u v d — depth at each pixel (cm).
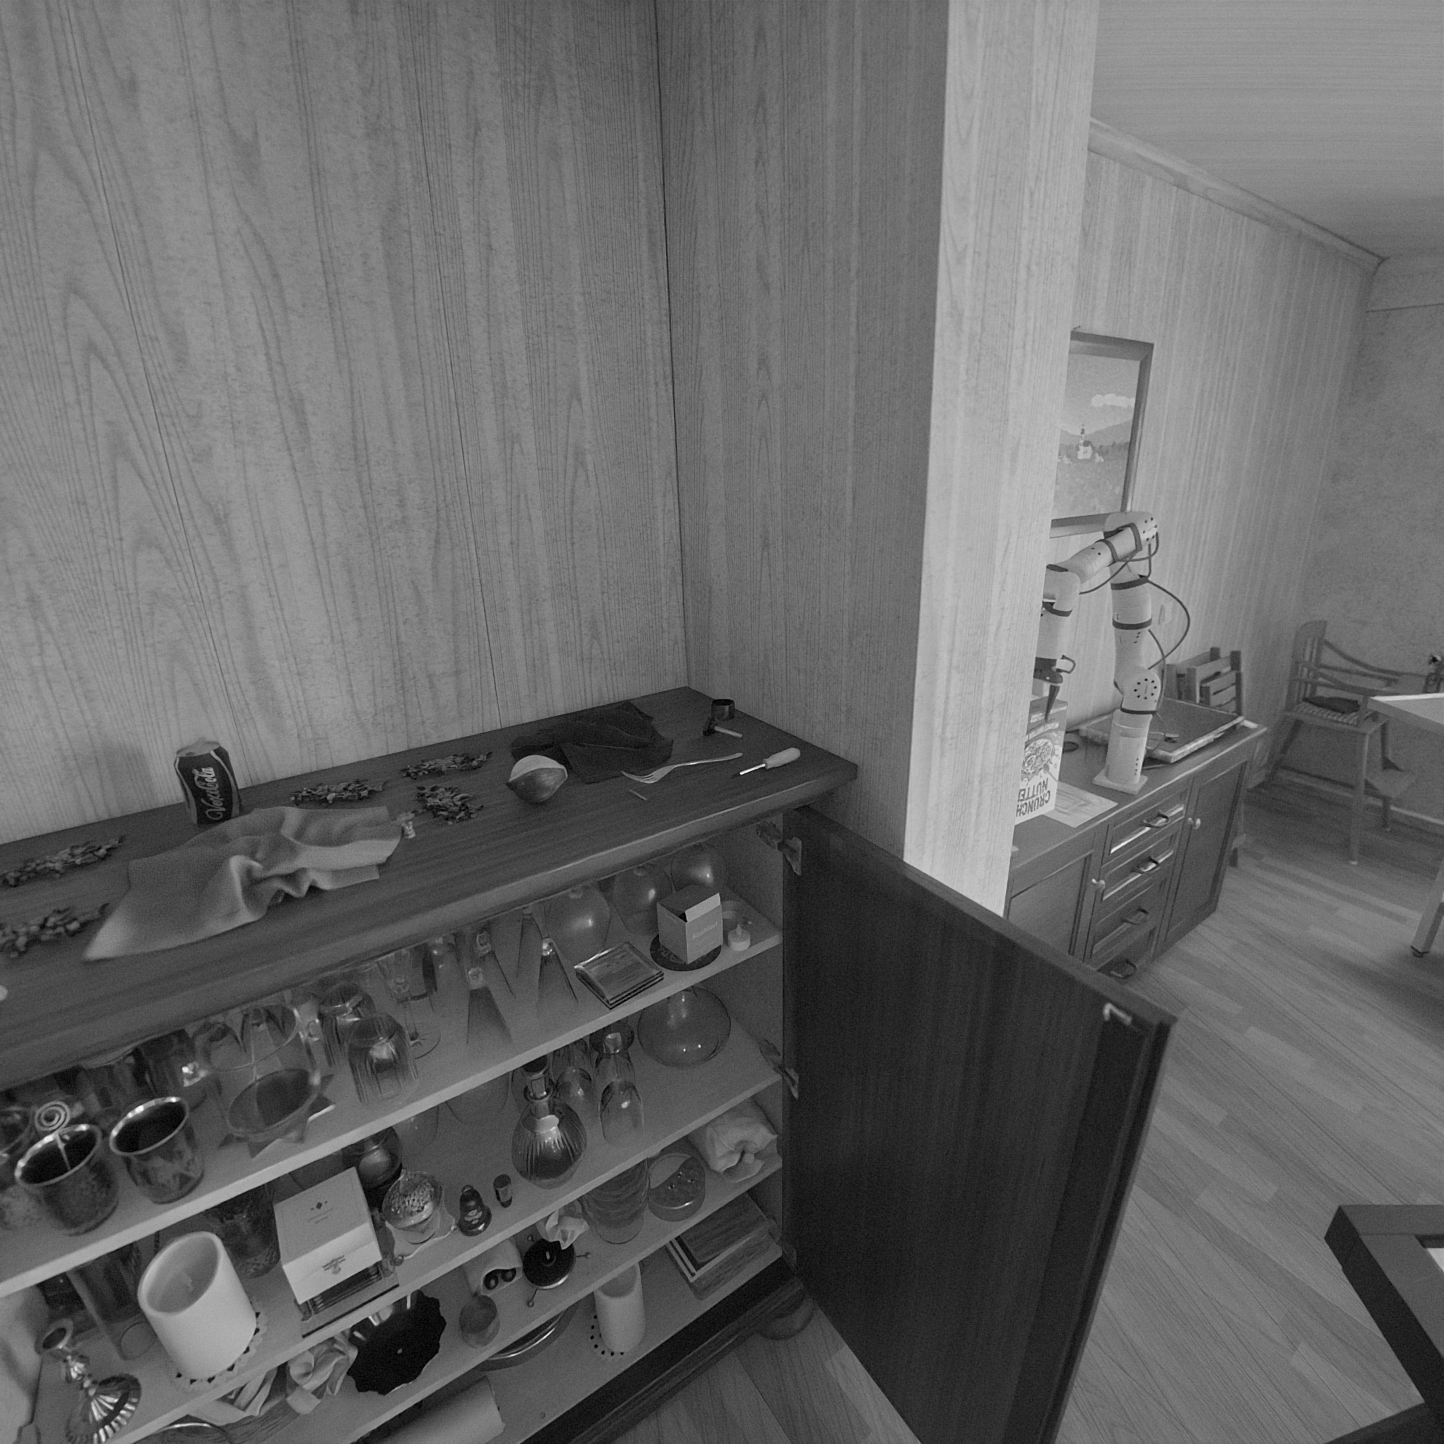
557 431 122.6
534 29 103.6
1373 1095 193.1
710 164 109.7
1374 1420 124.4
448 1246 102.3
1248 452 272.4
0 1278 68.4
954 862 115.9
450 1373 106.3
